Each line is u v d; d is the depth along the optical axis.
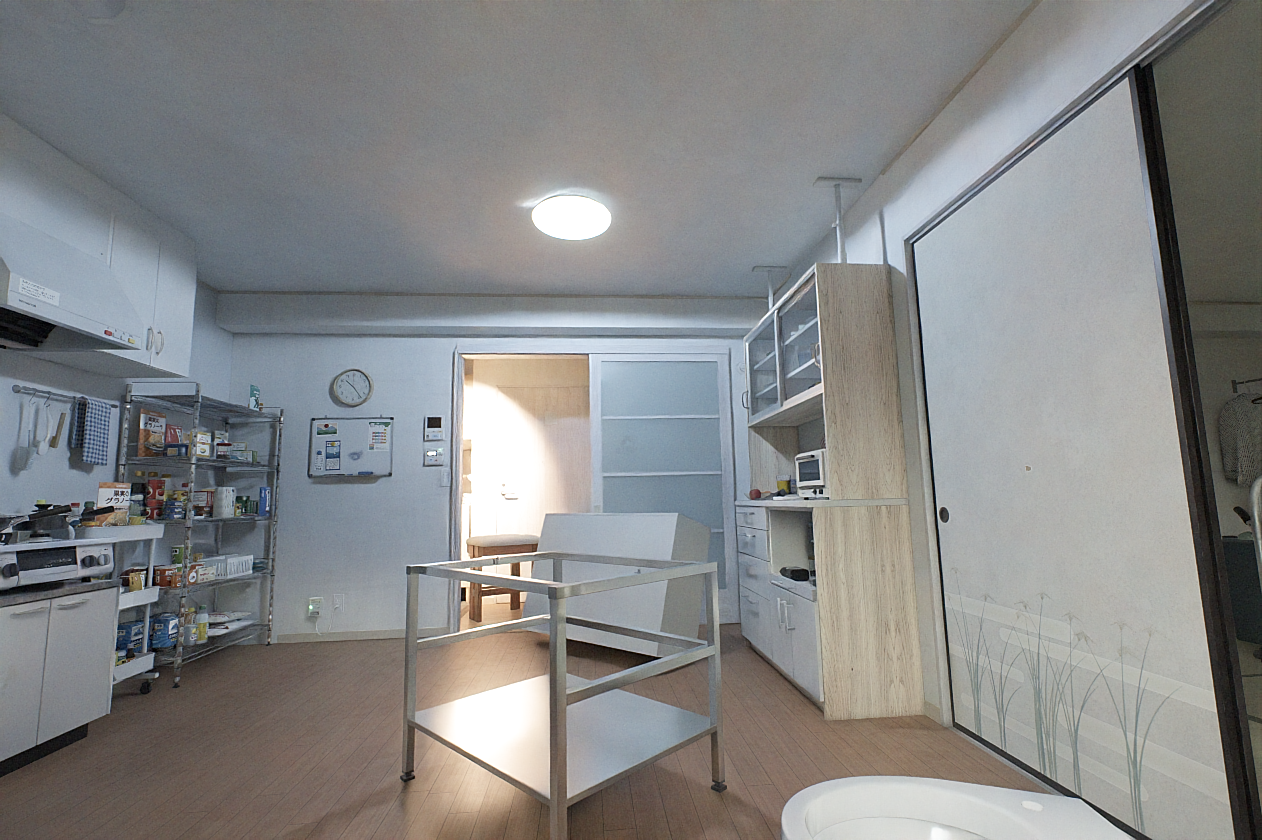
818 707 2.452
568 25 1.791
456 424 4.103
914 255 2.439
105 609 2.334
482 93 2.080
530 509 5.275
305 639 3.854
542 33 1.819
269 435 4.005
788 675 2.819
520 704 2.002
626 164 2.540
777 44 1.885
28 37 1.790
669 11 1.748
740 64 1.969
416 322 4.001
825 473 2.482
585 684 1.456
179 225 2.993
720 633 3.831
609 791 1.785
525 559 2.298
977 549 2.067
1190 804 1.343
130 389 3.093
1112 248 1.525
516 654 3.419
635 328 4.174
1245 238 3.446
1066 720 1.689
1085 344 1.611
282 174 2.556
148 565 3.128
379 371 4.131
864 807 1.020
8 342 2.371
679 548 3.171
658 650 2.949
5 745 1.928
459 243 3.274
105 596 2.335
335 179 2.605
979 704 2.065
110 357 2.632
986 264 2.004
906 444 2.471
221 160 2.443
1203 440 1.341
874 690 2.338
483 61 1.929
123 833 1.614
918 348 2.406
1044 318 1.754
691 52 1.911
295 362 4.084
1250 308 4.648
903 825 1.029
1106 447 1.549
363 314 3.973
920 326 2.401
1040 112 1.728
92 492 2.895
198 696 2.783
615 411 4.229
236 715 2.516
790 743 2.101
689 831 1.561
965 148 2.068
